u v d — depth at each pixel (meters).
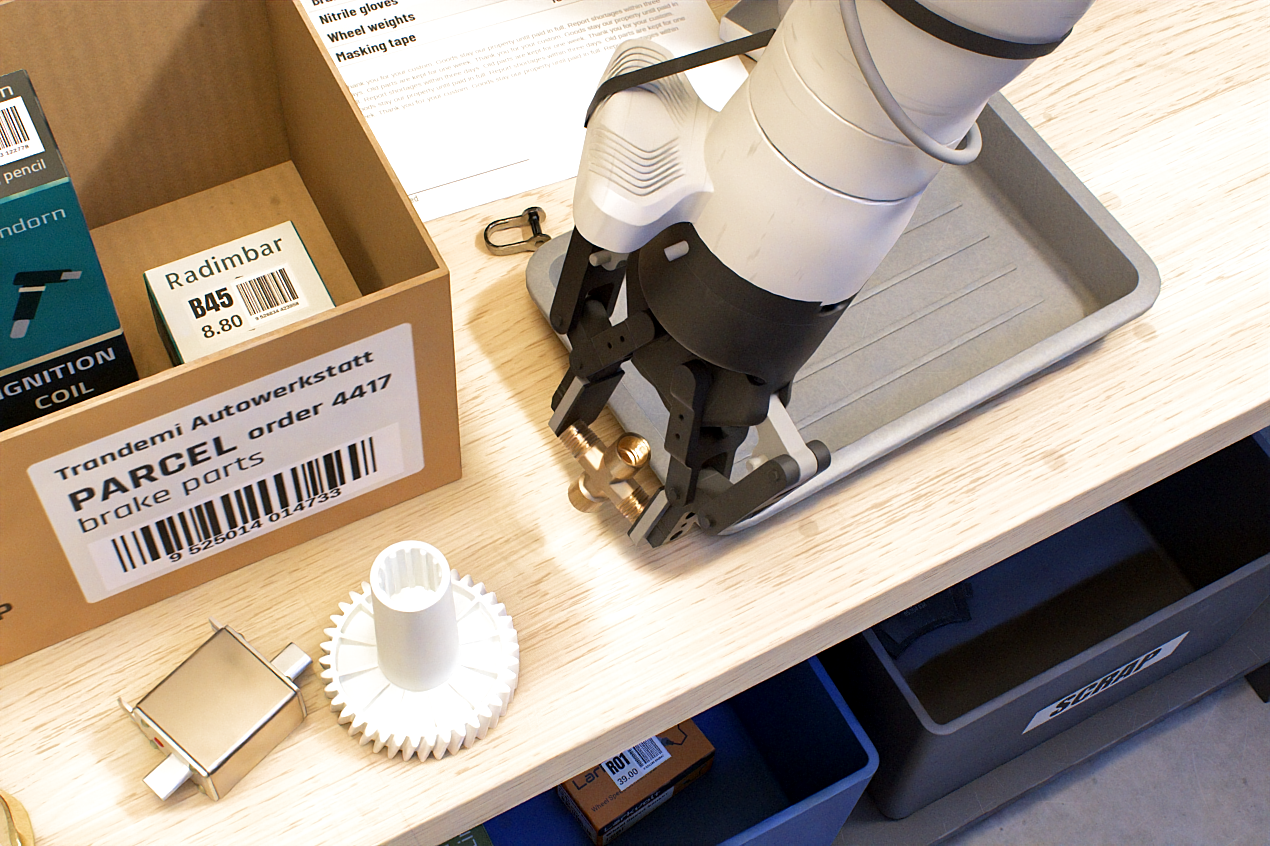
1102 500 0.889
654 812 1.554
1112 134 0.972
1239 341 0.910
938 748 1.403
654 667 0.807
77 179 0.872
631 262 0.719
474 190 0.932
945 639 1.648
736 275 0.642
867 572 0.835
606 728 0.792
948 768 1.484
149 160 0.884
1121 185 0.955
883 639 1.635
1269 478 1.524
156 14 0.813
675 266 0.660
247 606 0.811
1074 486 0.863
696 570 0.831
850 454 0.819
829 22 0.572
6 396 0.767
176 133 0.878
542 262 0.863
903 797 1.513
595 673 0.804
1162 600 1.679
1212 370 0.900
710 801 1.561
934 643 1.646
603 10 0.997
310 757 0.778
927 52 0.558
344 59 0.971
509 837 1.537
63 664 0.793
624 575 0.828
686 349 0.710
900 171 0.603
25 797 0.763
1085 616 1.667
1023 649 1.647
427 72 0.969
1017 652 1.645
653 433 0.820
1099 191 0.953
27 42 0.791
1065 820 1.724
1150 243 0.937
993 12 0.535
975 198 0.943
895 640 1.635
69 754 0.773
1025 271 0.921
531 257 0.865
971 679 1.630
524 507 0.843
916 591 0.855
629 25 0.993
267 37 0.855
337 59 0.970
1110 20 1.013
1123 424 0.882
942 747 1.405
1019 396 0.887
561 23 0.991
